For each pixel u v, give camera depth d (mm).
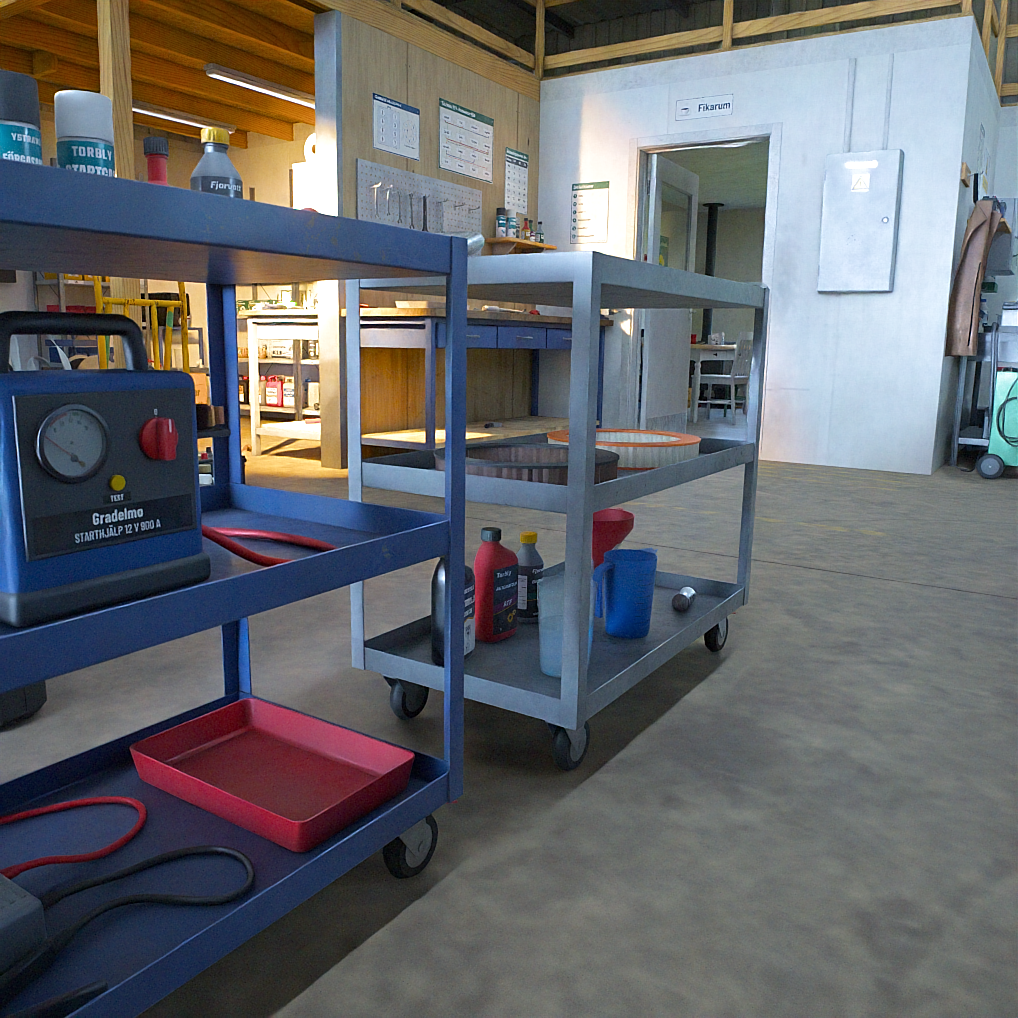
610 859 1251
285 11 4943
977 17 9198
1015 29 6432
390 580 2700
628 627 1806
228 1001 960
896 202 4987
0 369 779
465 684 1501
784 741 1637
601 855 1261
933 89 4904
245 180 7995
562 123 6192
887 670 2009
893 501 4274
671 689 1881
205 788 1094
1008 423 5045
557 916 1122
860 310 5305
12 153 923
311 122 6973
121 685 1840
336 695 1816
